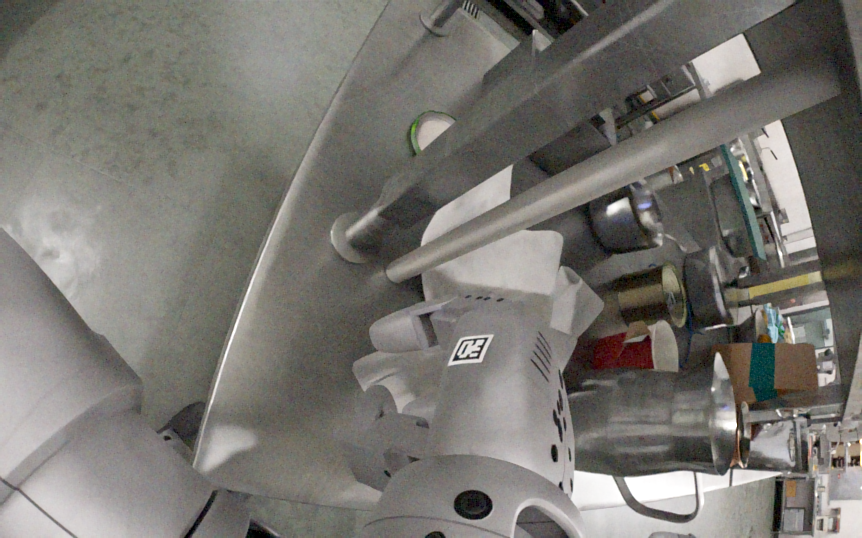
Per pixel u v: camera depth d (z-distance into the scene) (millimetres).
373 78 376
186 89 1031
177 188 968
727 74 2811
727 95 111
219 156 1063
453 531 64
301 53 1325
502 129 160
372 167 348
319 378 274
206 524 58
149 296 866
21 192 683
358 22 1543
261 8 1258
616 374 349
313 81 1330
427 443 107
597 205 545
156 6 996
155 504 53
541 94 138
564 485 104
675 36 99
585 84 128
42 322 51
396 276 319
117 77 892
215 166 1050
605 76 122
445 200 220
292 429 252
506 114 152
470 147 175
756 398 656
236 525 64
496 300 166
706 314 753
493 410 102
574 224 531
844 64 67
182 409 846
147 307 857
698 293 755
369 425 149
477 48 508
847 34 55
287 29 1310
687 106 3316
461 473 80
